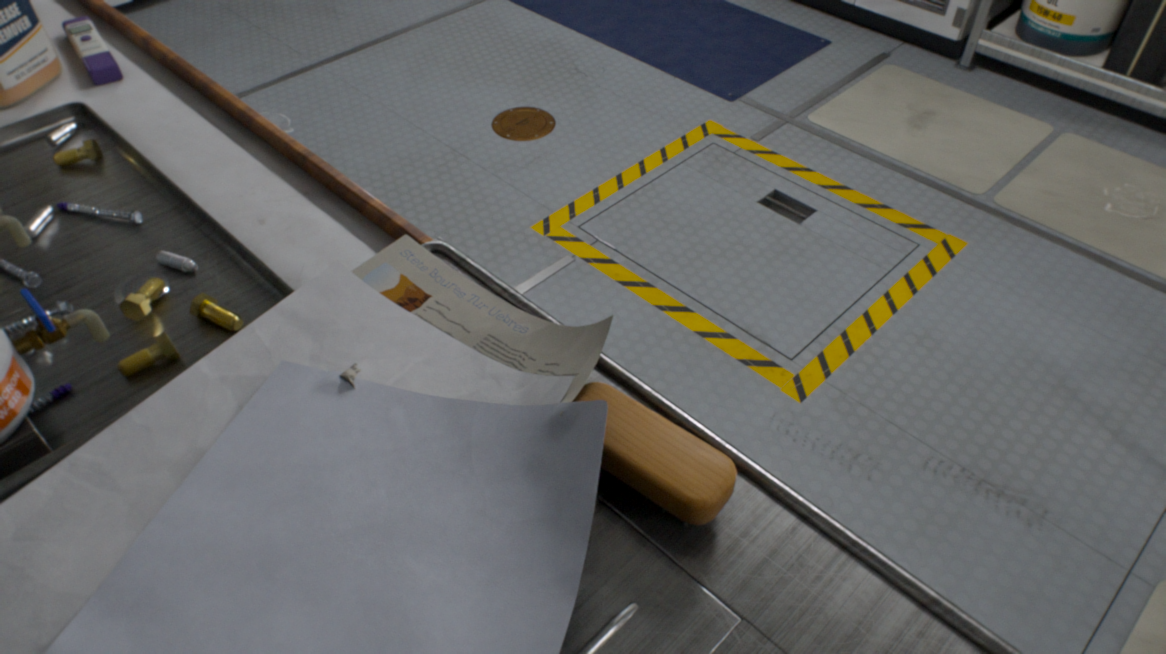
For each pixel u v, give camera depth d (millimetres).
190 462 436
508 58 2638
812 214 2095
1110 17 2348
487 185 2151
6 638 368
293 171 806
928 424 1595
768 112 2402
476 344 502
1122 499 1476
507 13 2869
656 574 395
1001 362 1710
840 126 2349
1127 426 1592
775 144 2287
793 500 420
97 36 969
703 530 412
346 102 2446
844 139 2304
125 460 439
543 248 1970
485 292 535
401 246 558
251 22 2820
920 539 1419
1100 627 1309
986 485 1497
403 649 364
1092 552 1402
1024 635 1299
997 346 1742
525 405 442
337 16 2852
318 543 400
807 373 1686
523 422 435
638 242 1986
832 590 389
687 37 2734
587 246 1973
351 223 748
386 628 371
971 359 1716
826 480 1505
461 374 483
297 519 410
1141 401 1636
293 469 431
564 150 2266
